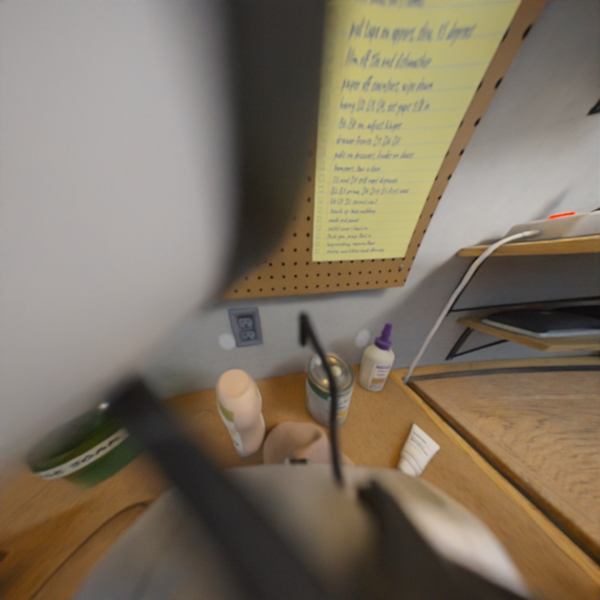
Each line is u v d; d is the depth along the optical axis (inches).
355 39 6.62
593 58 9.46
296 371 16.40
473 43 7.43
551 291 16.98
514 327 14.23
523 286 16.11
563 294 17.42
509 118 9.66
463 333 18.20
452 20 7.06
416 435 11.04
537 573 8.05
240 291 10.09
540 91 9.49
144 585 2.50
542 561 8.29
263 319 12.54
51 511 9.70
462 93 7.94
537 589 7.80
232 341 12.97
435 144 8.49
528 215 12.57
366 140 7.80
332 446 2.88
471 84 7.89
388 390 14.44
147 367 12.63
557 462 12.25
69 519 9.33
